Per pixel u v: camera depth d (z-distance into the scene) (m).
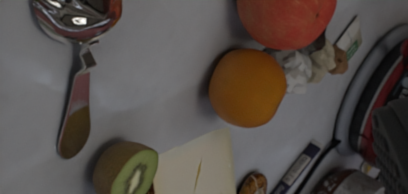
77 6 0.403
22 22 0.404
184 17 0.526
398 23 0.896
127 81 0.508
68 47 0.443
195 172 0.630
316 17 0.542
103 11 0.413
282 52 0.624
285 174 0.834
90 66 0.441
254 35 0.552
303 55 0.640
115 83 0.498
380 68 0.857
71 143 0.485
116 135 0.529
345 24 0.766
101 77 0.483
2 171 0.450
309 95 0.782
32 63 0.425
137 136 0.552
